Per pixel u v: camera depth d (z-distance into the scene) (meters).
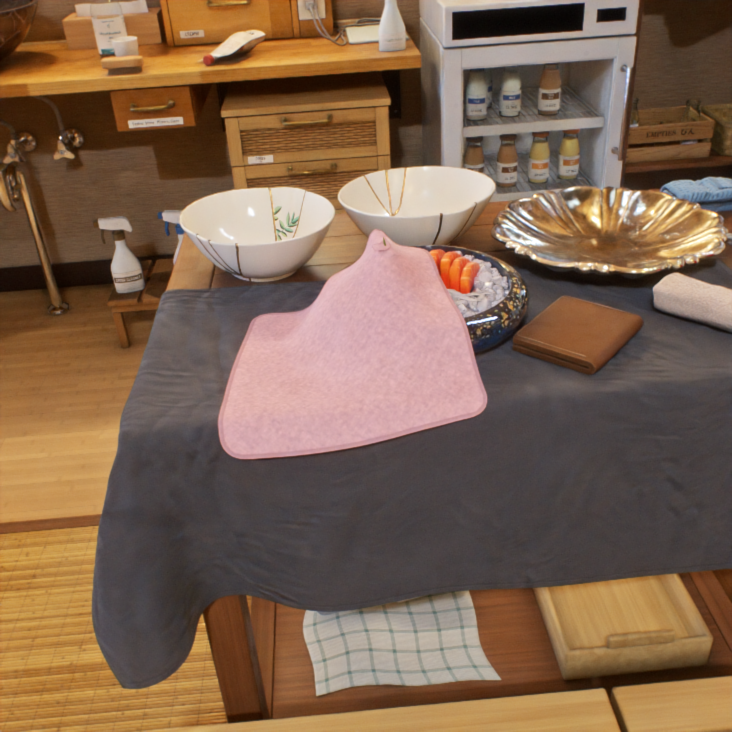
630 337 0.817
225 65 1.939
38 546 1.682
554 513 0.814
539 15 1.906
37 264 2.689
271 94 2.070
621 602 1.213
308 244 0.945
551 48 1.943
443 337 0.777
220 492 0.782
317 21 2.166
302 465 0.760
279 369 0.819
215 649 0.931
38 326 2.504
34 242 2.460
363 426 0.741
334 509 0.788
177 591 0.817
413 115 2.516
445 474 0.779
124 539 0.760
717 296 0.816
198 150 2.528
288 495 0.778
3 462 1.929
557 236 1.040
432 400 0.750
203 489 0.778
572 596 1.227
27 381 2.234
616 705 0.825
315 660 1.160
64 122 2.457
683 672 1.112
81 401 2.134
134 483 0.748
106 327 2.474
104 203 2.596
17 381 2.237
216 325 0.907
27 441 1.996
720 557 0.863
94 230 2.641
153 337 0.888
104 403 2.120
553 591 1.238
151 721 1.321
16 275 2.696
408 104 2.497
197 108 2.028
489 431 0.756
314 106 1.968
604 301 0.905
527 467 0.781
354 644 1.179
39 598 1.560
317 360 0.814
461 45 1.931
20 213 2.595
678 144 2.387
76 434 2.009
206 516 0.804
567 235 1.042
